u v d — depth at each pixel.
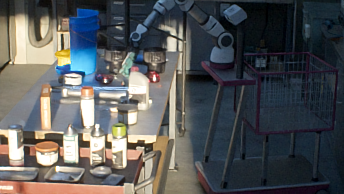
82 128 3.794
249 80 4.708
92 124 3.811
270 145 6.127
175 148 6.032
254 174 5.132
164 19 7.680
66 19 7.867
